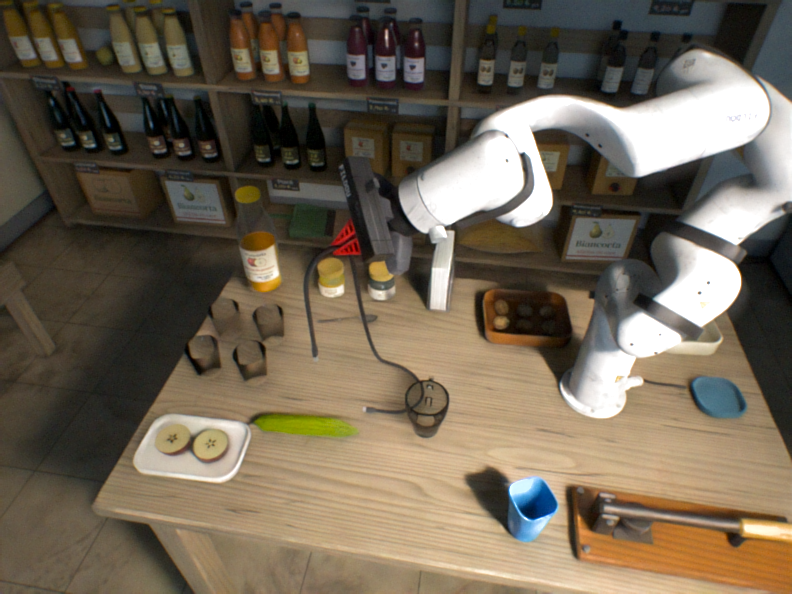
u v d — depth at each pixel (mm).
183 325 2313
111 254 2689
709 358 1142
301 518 882
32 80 2314
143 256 2677
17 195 2780
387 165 2479
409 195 622
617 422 1022
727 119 602
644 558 815
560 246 2564
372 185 606
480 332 1200
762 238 2618
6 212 2725
